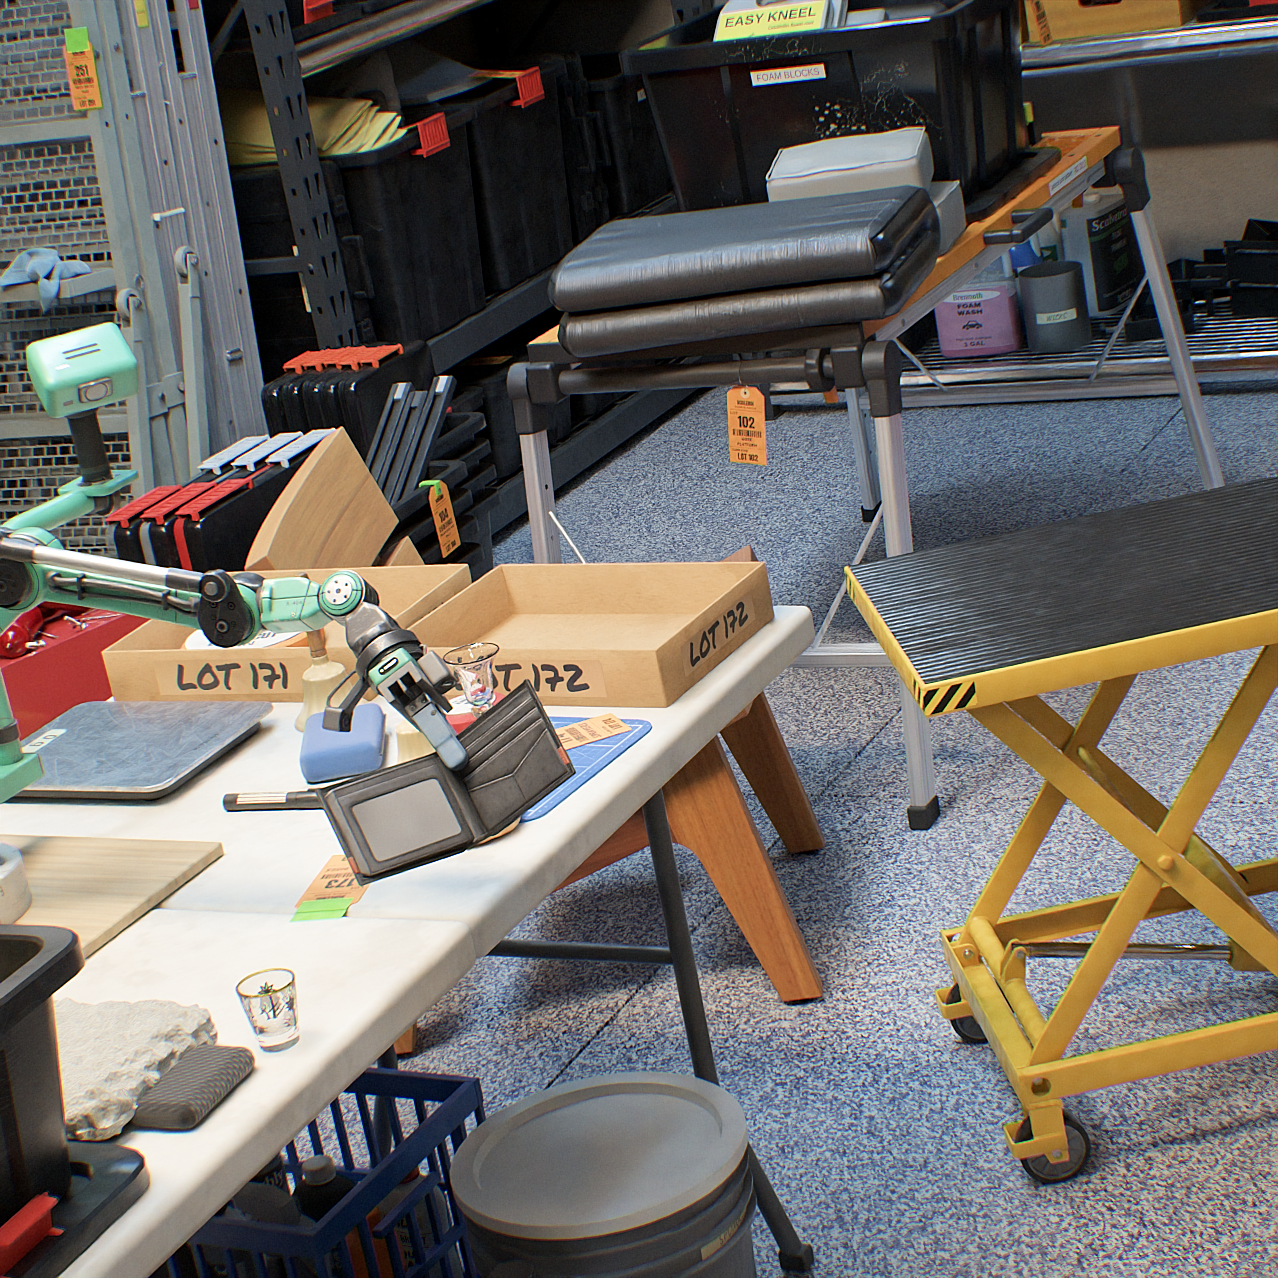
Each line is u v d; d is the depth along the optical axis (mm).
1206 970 3794
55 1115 2116
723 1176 2975
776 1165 3524
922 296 4474
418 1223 3240
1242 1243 3183
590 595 3206
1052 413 6349
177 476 5289
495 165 6187
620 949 3242
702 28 5166
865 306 4208
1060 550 3474
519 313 6243
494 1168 3079
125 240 5151
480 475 5454
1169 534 3456
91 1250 2085
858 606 3508
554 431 6468
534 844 2641
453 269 6027
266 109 5498
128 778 2929
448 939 2486
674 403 6869
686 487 6326
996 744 4643
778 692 5041
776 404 6700
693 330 4302
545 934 4274
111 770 2961
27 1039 2076
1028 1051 3448
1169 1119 3458
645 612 3181
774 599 5512
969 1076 3644
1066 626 3225
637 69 4896
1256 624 3159
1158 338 6773
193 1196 2162
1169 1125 3445
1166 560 3370
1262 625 3161
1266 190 6671
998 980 3521
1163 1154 3386
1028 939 3718
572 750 2838
